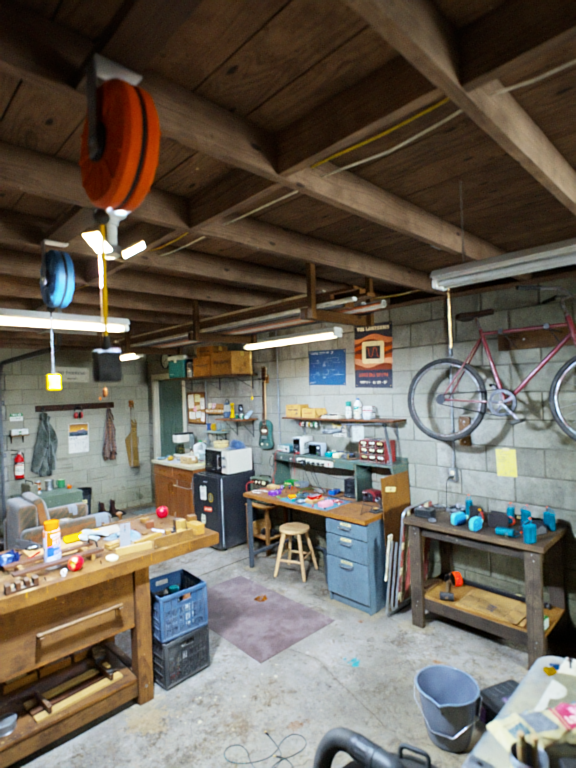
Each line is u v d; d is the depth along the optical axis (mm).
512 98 1329
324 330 3708
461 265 1823
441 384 3657
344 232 2465
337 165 1713
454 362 3230
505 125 1282
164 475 5838
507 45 998
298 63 1165
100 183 945
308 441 4600
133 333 5584
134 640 2590
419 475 3821
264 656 2993
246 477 5193
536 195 2063
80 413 6483
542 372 3117
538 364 3134
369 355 4155
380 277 2977
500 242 2749
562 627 3022
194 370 5698
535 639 2712
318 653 3009
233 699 2593
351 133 1263
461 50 1072
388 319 4004
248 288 3748
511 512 3082
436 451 3708
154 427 7163
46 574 2323
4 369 5924
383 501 3584
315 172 1620
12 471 5955
